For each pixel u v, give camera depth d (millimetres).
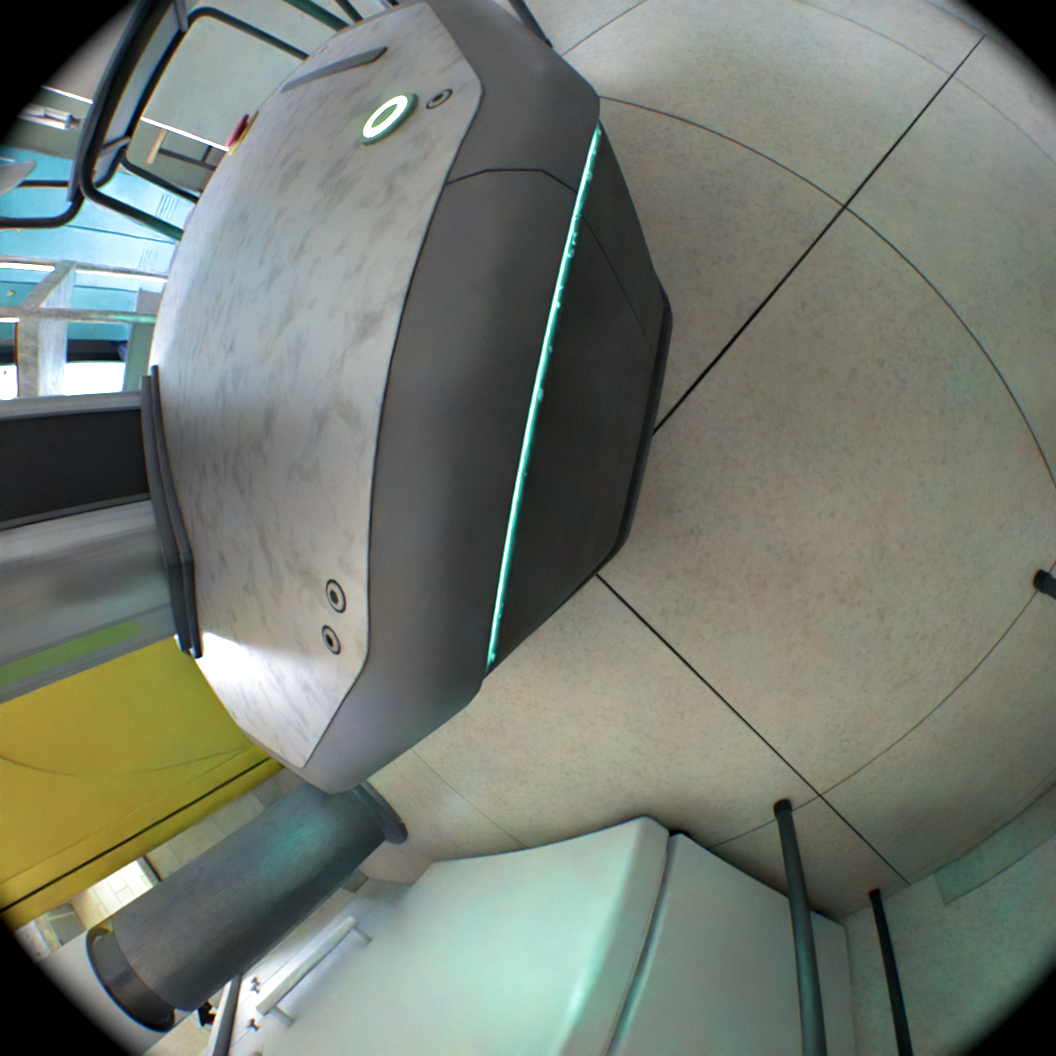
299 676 98
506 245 51
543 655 364
